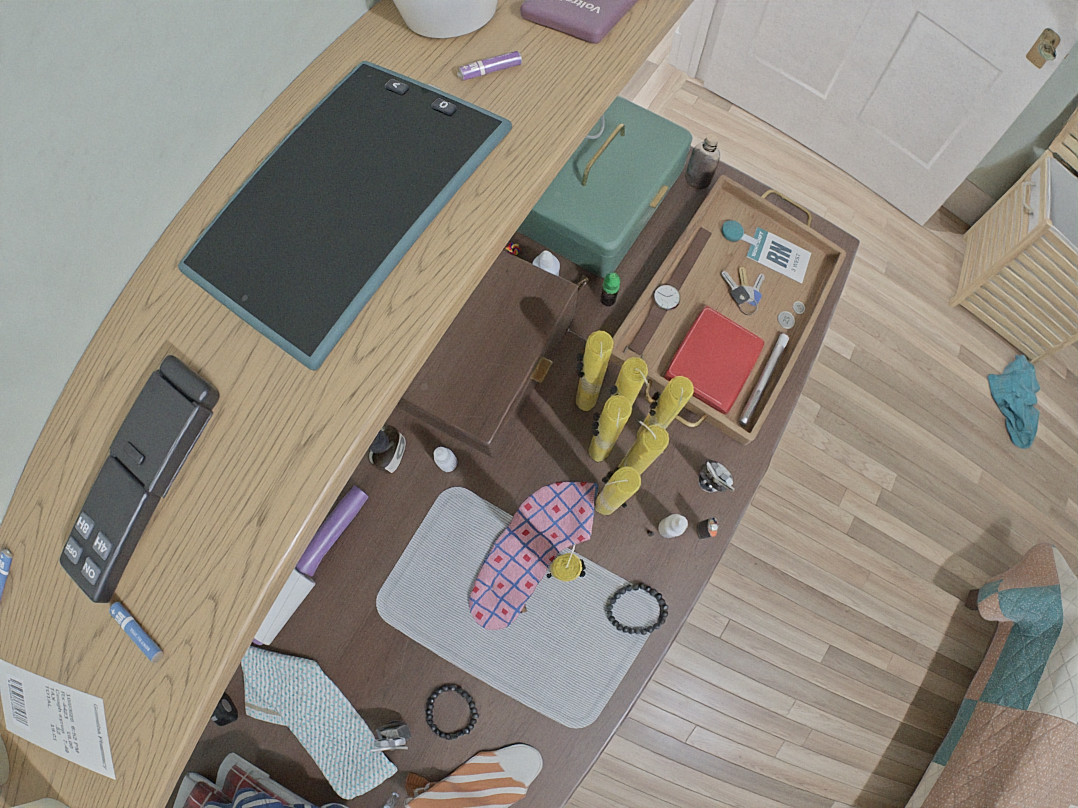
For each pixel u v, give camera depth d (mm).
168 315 345
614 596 709
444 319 349
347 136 370
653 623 705
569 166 787
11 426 293
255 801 526
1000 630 1238
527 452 767
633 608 710
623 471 560
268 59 366
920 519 1576
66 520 305
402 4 367
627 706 677
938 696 1412
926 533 1563
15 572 291
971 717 1127
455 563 725
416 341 339
